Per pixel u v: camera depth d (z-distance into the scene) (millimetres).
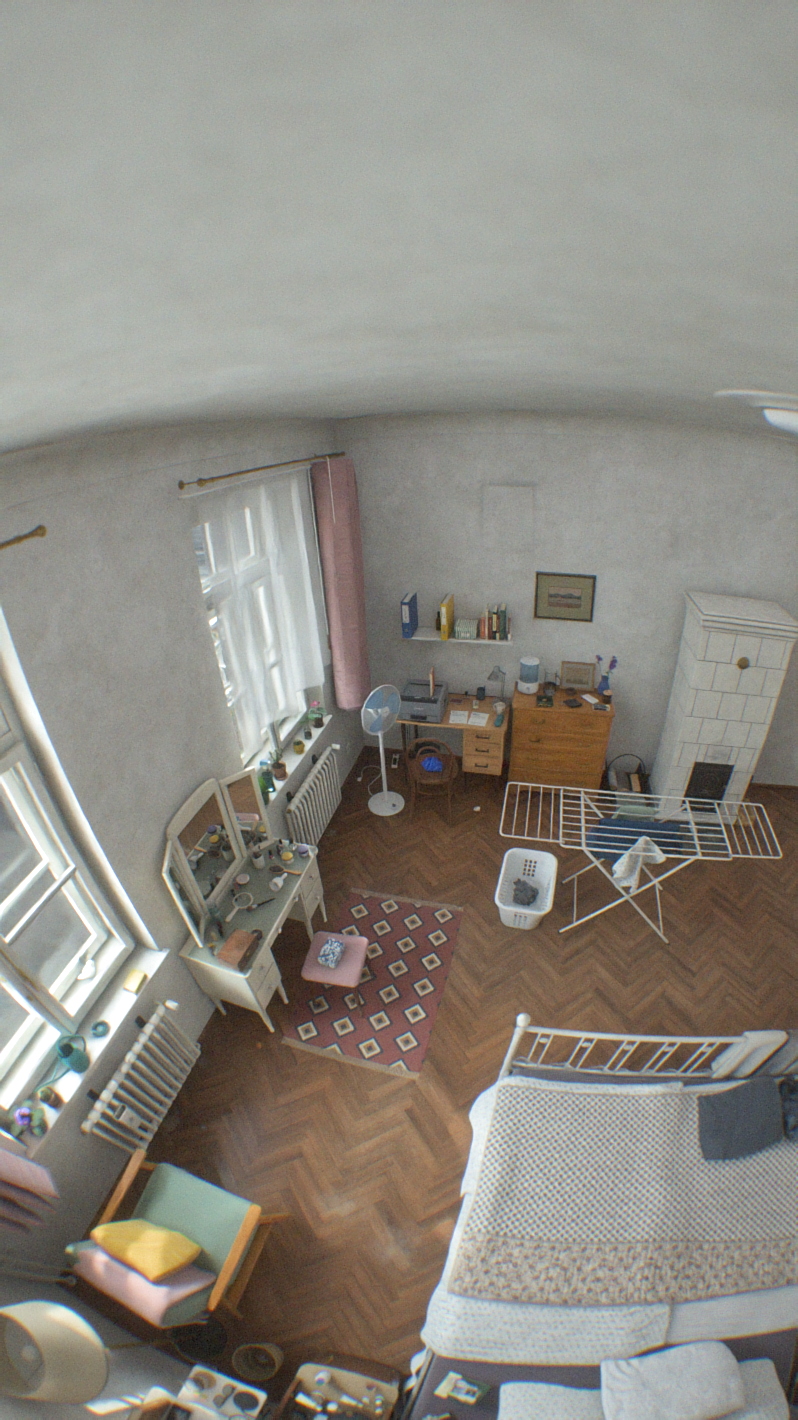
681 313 440
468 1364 782
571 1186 1396
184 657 2436
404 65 93
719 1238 978
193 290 372
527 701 4109
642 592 3690
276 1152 2044
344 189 215
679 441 3003
